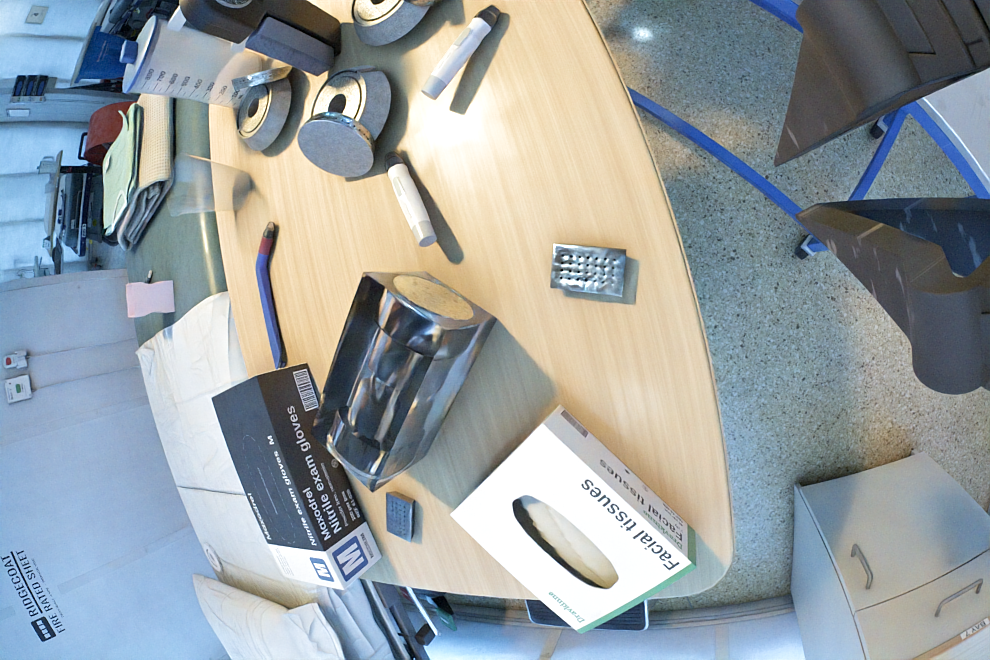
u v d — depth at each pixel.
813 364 0.870
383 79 0.295
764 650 0.785
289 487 0.352
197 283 0.678
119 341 1.201
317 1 0.339
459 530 0.356
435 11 0.286
